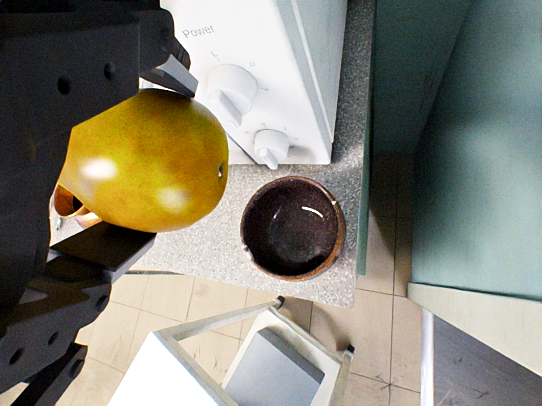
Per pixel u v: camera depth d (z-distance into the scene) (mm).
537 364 239
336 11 326
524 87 314
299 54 194
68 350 73
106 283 78
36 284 57
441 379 951
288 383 839
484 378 910
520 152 315
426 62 695
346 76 399
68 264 80
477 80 468
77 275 77
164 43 61
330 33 297
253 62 190
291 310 1205
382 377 1015
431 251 744
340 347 1094
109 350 1507
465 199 494
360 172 351
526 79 311
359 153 359
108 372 1468
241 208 402
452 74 635
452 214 569
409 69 726
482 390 904
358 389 1032
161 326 1428
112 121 83
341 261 329
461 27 584
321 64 262
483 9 460
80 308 56
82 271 79
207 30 169
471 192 465
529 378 871
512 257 319
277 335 988
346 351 1003
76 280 75
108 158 82
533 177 286
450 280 555
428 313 1015
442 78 735
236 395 886
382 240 1148
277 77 202
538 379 863
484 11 455
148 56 58
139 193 85
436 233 699
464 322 422
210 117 102
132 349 1454
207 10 155
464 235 488
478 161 442
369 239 1168
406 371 993
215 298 1358
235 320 793
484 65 441
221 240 399
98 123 84
